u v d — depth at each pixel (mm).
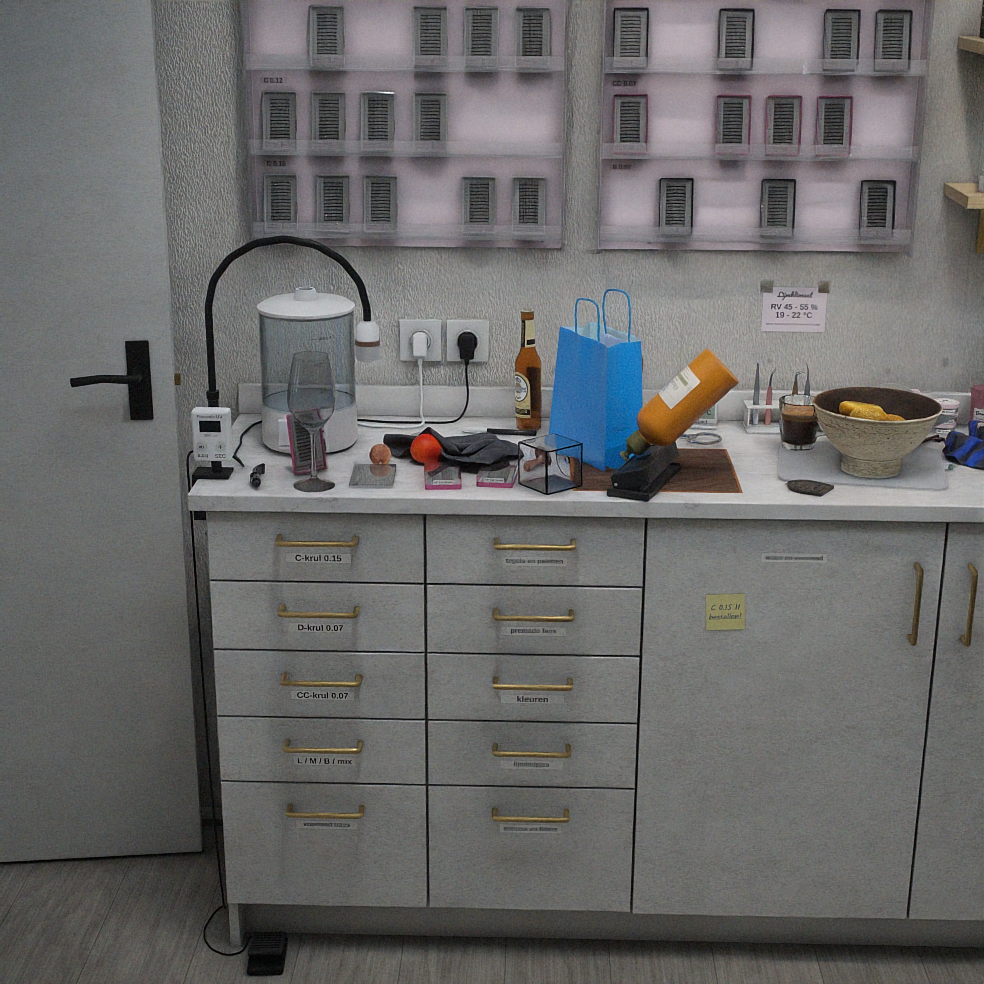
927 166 2986
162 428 3025
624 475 2687
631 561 2730
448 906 2957
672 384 2726
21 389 2971
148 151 2861
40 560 3081
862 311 3077
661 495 2711
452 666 2801
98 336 2956
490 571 2743
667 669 2792
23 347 2947
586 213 3030
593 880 2931
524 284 3077
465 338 3076
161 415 3016
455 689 2815
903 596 2737
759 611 2753
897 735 2822
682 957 2998
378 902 2958
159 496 3066
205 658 3347
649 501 2684
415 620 2775
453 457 2840
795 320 3084
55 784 3234
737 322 3090
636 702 2814
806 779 2854
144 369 2979
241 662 2809
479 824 2900
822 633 2763
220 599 2772
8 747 3197
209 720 3393
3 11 2759
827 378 3121
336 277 3082
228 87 2973
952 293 3061
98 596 3117
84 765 3228
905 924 3023
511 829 2901
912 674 2783
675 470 2806
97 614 3128
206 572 3285
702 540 2714
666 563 2729
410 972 2949
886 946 3036
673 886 2931
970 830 2878
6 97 2805
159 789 3263
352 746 2856
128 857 3312
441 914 3043
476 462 2877
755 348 3105
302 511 2705
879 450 2739
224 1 2924
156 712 3209
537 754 2812
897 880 2915
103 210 2885
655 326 3096
